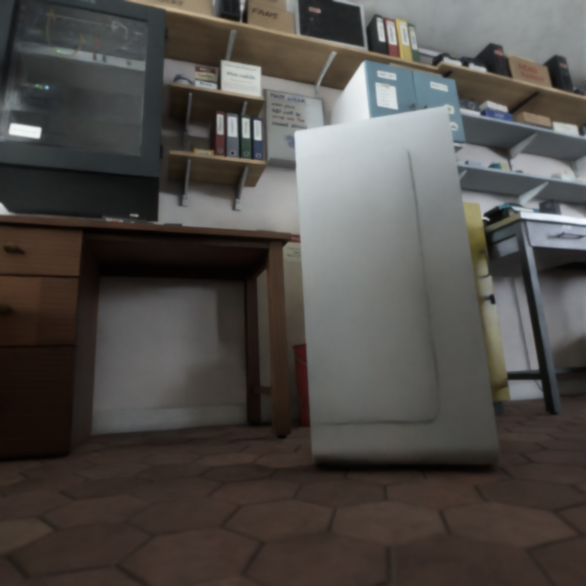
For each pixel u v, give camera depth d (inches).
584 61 110.70
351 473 33.57
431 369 33.27
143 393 65.97
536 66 99.16
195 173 73.45
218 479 33.37
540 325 65.06
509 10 93.67
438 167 36.84
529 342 93.18
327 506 25.81
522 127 95.50
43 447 43.90
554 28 99.16
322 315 36.37
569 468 31.50
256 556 19.16
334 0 87.69
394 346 34.35
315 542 20.25
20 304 46.42
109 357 65.65
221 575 17.23
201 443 51.26
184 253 62.58
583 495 25.03
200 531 22.26
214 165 70.93
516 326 93.07
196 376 69.13
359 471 34.11
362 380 34.38
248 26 74.86
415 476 31.70
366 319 35.38
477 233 73.41
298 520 23.41
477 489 27.88
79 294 49.28
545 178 93.26
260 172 74.19
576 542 18.63
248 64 84.11
